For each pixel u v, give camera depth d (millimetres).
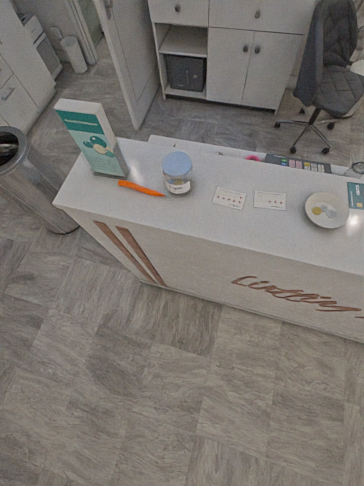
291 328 1519
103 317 1620
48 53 2523
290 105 2292
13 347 1581
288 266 623
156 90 2466
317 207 590
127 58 1808
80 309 1652
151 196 647
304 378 1408
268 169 658
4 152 1266
